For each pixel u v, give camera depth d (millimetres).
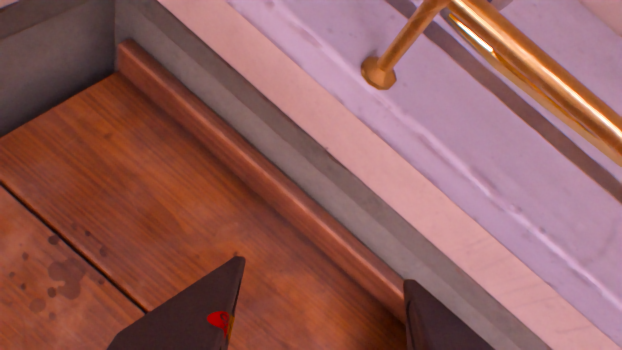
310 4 163
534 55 123
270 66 431
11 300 415
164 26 479
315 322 514
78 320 427
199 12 440
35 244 442
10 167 465
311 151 470
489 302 460
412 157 165
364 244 530
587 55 226
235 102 499
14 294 417
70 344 416
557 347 450
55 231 462
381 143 411
